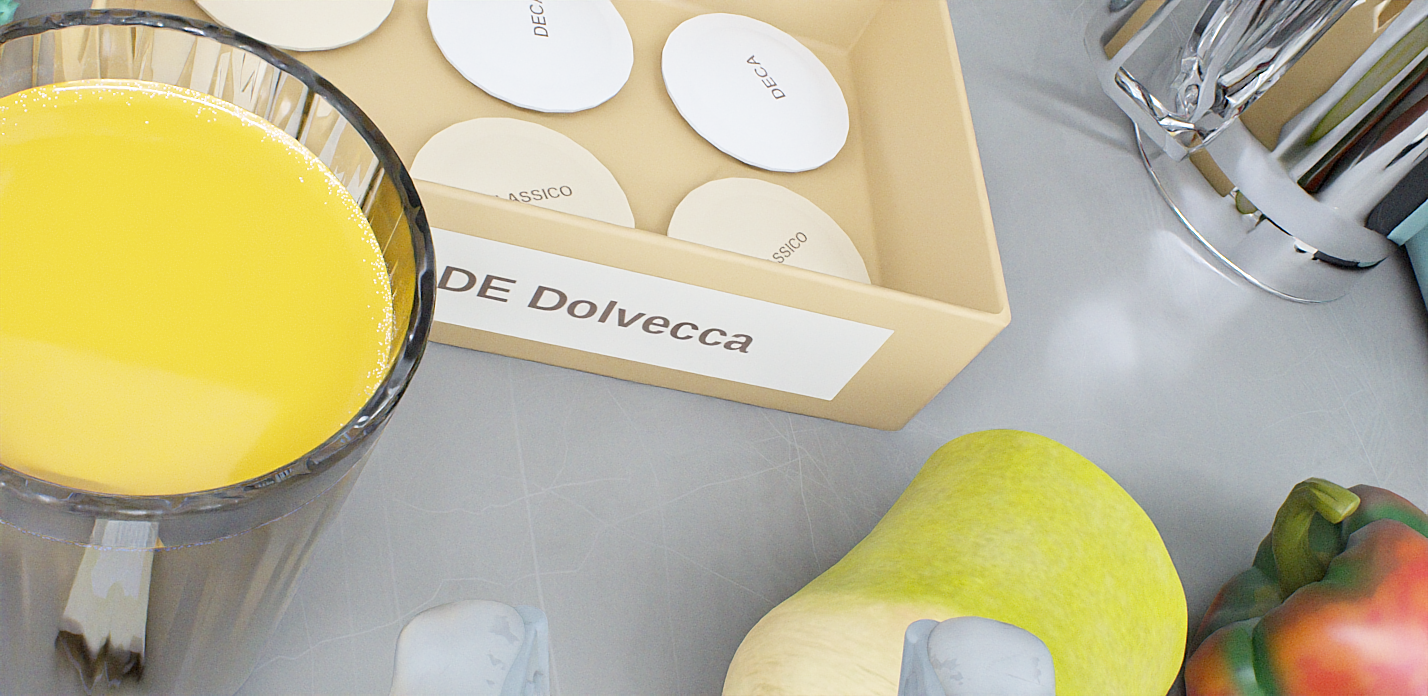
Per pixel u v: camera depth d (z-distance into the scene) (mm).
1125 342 403
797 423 339
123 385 165
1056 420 375
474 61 346
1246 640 305
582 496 305
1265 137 414
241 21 324
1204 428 398
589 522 302
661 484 315
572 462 308
